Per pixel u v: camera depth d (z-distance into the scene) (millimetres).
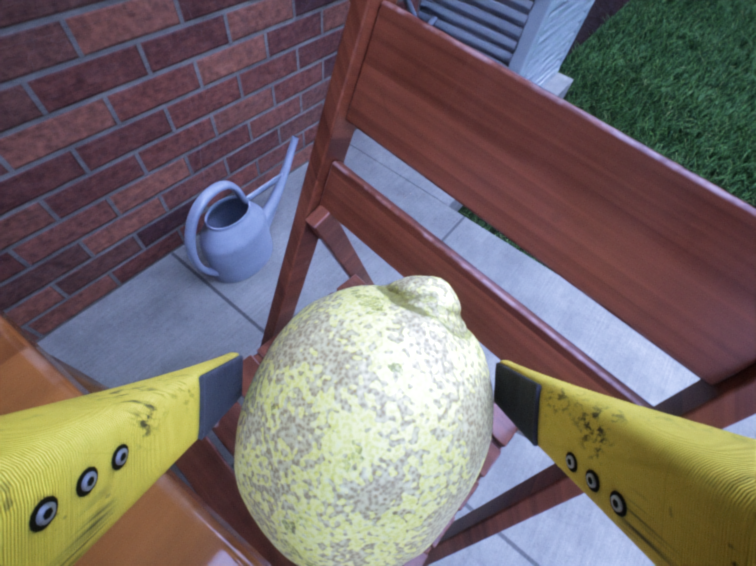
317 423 81
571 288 1205
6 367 193
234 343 976
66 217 800
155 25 721
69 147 726
